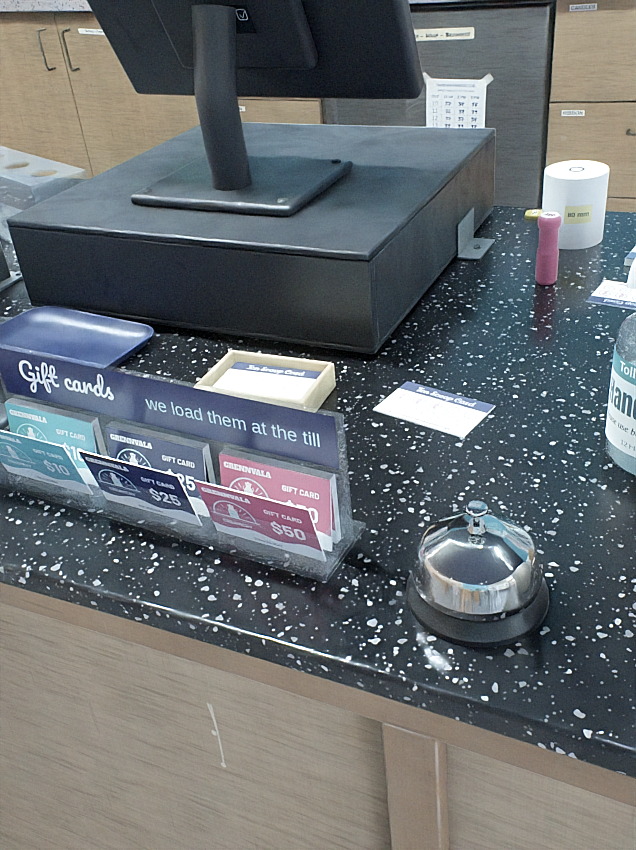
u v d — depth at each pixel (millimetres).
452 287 932
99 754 796
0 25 2631
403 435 698
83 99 2639
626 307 854
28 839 961
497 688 480
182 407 598
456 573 497
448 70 2147
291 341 843
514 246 1013
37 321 938
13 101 2755
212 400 581
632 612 519
